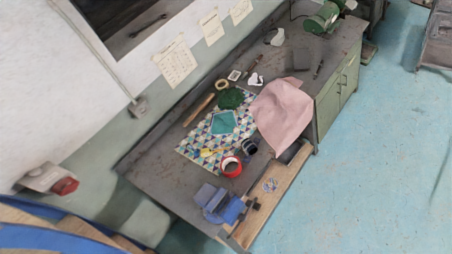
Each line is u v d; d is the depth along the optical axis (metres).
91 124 1.537
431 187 2.704
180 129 1.975
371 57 3.513
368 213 2.562
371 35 3.722
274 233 2.452
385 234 2.472
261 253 2.366
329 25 2.403
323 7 2.404
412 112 3.149
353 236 2.456
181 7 1.793
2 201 1.366
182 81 1.982
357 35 2.520
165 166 1.829
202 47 2.024
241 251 2.139
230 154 1.881
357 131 3.001
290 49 2.407
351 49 2.548
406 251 2.404
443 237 2.470
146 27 1.681
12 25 1.166
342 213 2.556
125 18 1.680
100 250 1.249
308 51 2.362
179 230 2.438
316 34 2.399
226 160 1.818
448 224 2.529
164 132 1.959
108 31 1.624
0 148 1.294
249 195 2.427
